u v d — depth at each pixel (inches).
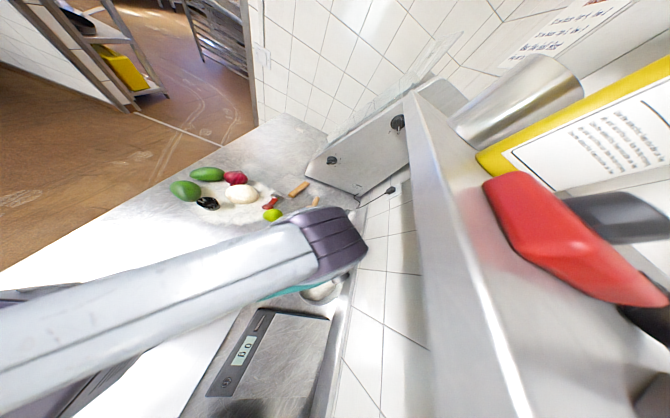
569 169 4.44
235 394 11.53
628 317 3.63
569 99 5.34
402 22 22.70
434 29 22.78
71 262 11.63
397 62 26.90
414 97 7.74
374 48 25.77
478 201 3.08
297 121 37.19
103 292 2.17
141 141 47.65
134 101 51.53
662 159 3.62
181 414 10.77
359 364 12.57
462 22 21.76
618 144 3.68
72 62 36.82
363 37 24.78
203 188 19.23
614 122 3.50
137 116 51.07
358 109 35.69
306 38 26.03
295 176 27.52
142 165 44.44
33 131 37.55
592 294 2.72
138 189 41.14
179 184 16.06
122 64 44.95
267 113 40.77
